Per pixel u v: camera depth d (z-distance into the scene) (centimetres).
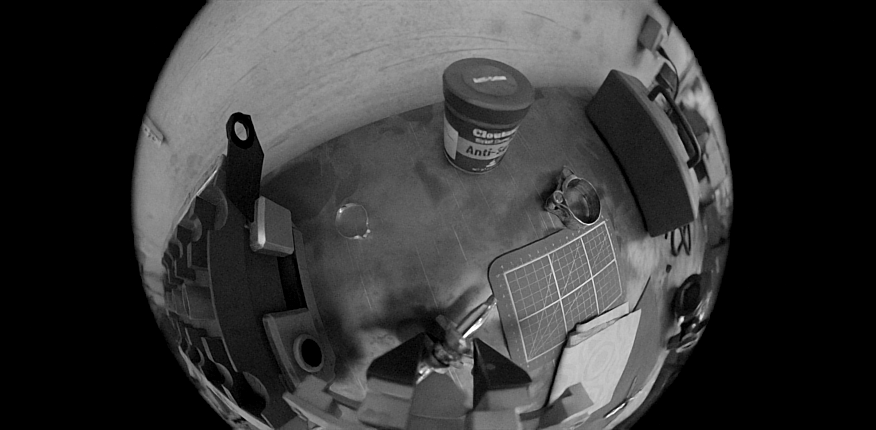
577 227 15.4
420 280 15.9
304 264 16.1
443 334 14.1
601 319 11.9
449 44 16.2
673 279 10.8
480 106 10.4
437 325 14.4
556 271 15.0
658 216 12.2
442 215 17.8
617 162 19.4
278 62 10.3
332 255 16.8
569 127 21.5
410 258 16.6
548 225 17.0
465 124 12.8
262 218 10.7
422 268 16.2
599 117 19.2
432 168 19.6
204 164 12.2
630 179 16.9
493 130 12.4
